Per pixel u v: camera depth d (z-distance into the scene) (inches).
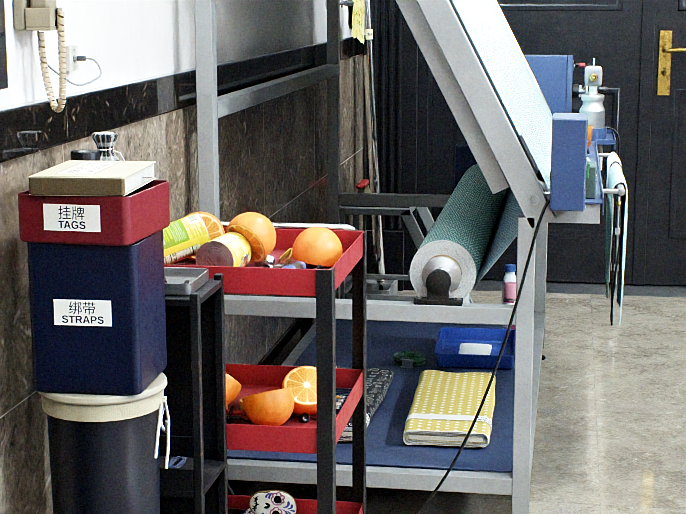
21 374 89.27
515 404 124.12
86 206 81.49
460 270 126.47
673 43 229.33
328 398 99.19
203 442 93.20
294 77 159.42
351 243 113.52
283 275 98.18
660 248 235.94
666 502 138.23
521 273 121.83
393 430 138.74
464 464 128.77
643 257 236.22
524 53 233.49
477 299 228.95
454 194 160.01
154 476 87.60
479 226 141.57
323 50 191.36
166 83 117.88
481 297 230.44
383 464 128.92
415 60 228.46
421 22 120.78
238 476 129.67
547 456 151.90
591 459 150.91
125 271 82.40
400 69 228.75
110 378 83.79
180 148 124.11
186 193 126.48
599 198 125.36
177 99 121.31
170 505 101.29
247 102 136.35
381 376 151.53
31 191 81.51
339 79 189.69
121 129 107.68
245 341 151.52
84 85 101.52
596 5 230.02
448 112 237.38
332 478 100.29
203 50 122.64
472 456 130.98
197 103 123.63
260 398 103.87
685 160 232.51
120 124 106.18
